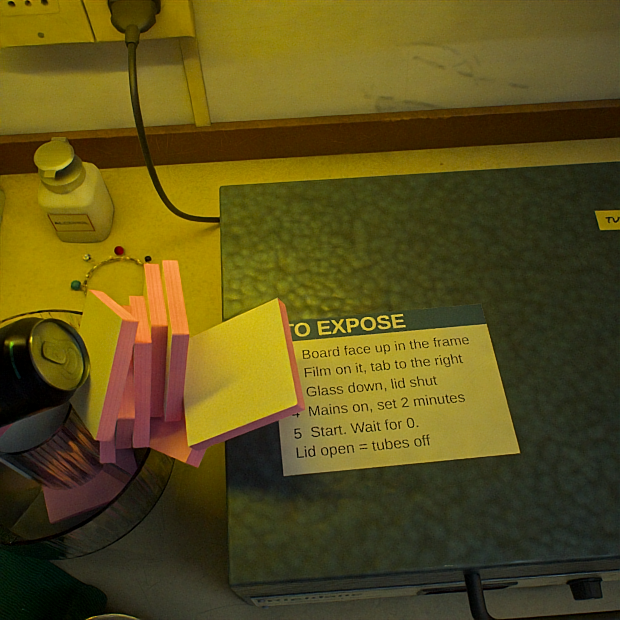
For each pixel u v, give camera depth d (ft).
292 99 2.234
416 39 2.050
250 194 1.704
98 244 2.258
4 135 2.274
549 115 2.321
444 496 1.343
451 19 1.994
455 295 1.559
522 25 2.031
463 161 2.408
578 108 2.303
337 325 1.525
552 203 1.680
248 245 1.631
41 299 2.161
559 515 1.323
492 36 2.060
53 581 1.742
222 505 1.848
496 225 1.651
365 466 1.372
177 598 1.738
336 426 1.413
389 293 1.564
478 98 2.288
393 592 1.574
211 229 2.282
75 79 2.097
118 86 2.134
